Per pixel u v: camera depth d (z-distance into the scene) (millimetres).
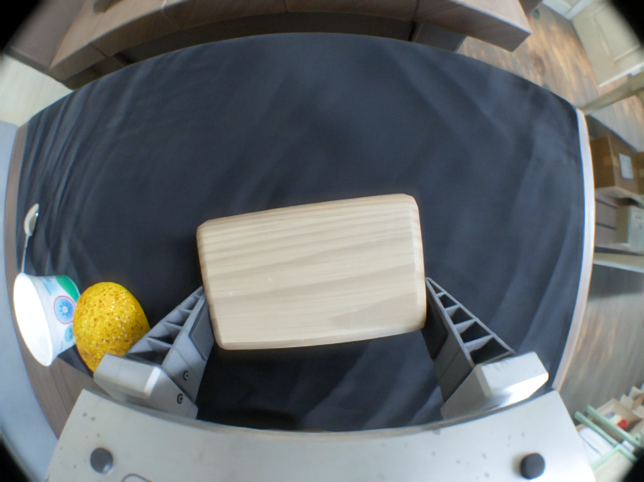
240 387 133
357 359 130
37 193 130
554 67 913
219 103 123
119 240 130
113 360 54
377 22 229
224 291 88
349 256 86
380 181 124
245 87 122
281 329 88
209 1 147
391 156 123
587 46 809
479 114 119
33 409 137
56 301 106
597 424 912
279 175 125
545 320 126
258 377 132
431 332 87
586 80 898
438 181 123
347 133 123
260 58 119
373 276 86
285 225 85
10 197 134
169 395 57
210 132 124
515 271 125
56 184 129
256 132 124
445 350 77
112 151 126
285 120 123
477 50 938
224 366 133
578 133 115
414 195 124
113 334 102
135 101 123
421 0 143
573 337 128
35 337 103
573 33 857
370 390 131
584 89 908
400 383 130
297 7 170
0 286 128
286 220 85
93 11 135
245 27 242
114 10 136
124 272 131
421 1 145
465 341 82
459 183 123
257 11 173
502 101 117
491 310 127
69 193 129
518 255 124
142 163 126
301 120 123
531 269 124
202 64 120
